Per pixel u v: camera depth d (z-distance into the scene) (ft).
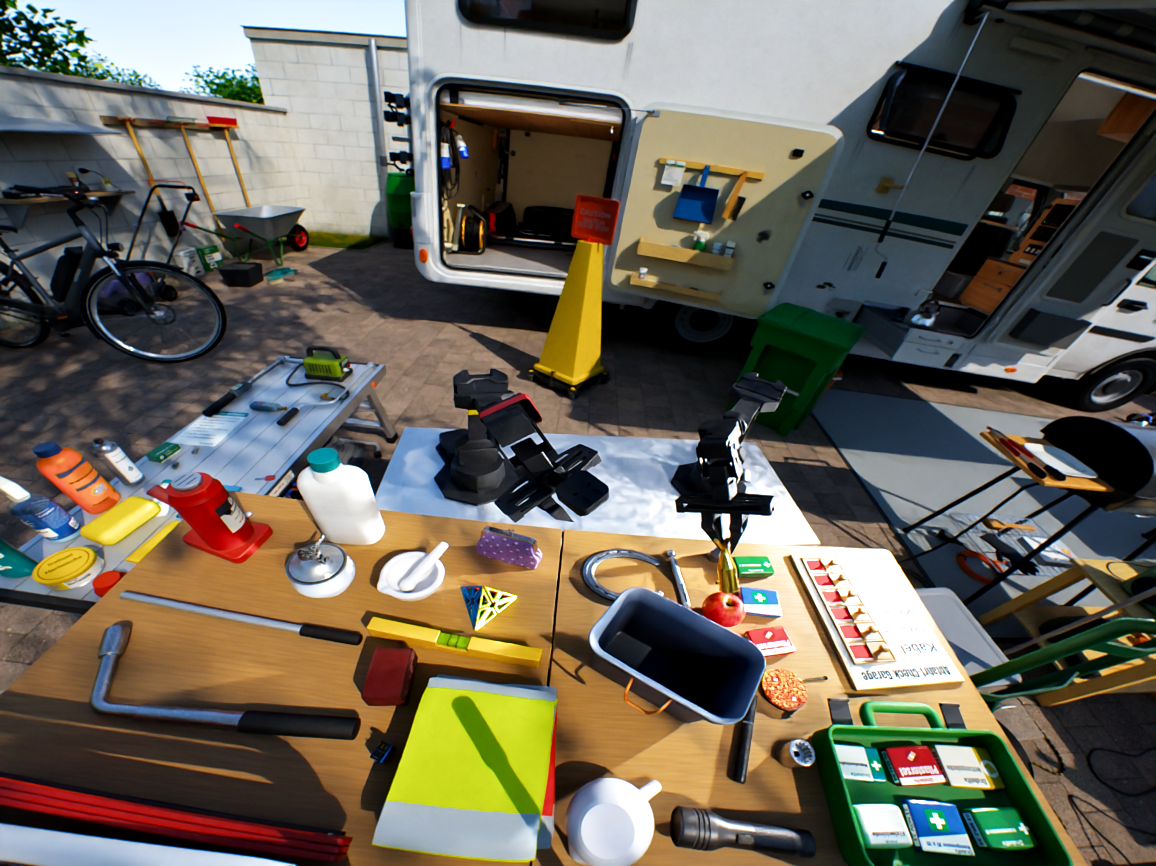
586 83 6.679
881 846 1.366
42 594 2.559
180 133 11.539
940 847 1.398
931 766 1.641
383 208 18.292
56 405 6.467
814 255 8.668
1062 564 4.912
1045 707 4.060
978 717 1.896
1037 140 11.971
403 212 16.812
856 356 12.999
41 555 2.786
